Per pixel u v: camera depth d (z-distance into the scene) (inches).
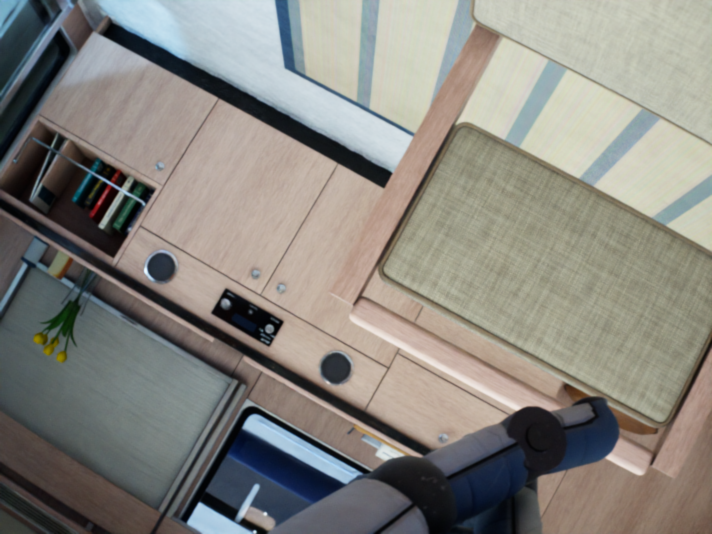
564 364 36.84
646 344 36.57
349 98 115.00
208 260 129.11
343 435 144.71
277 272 129.15
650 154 83.61
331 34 98.67
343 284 38.18
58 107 132.49
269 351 127.09
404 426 125.84
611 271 37.21
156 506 140.98
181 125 132.58
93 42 134.56
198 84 136.50
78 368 144.35
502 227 37.95
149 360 144.97
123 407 143.51
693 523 143.65
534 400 36.77
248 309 127.82
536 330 37.16
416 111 106.89
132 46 137.31
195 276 128.63
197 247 129.39
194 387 144.46
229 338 126.52
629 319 36.80
